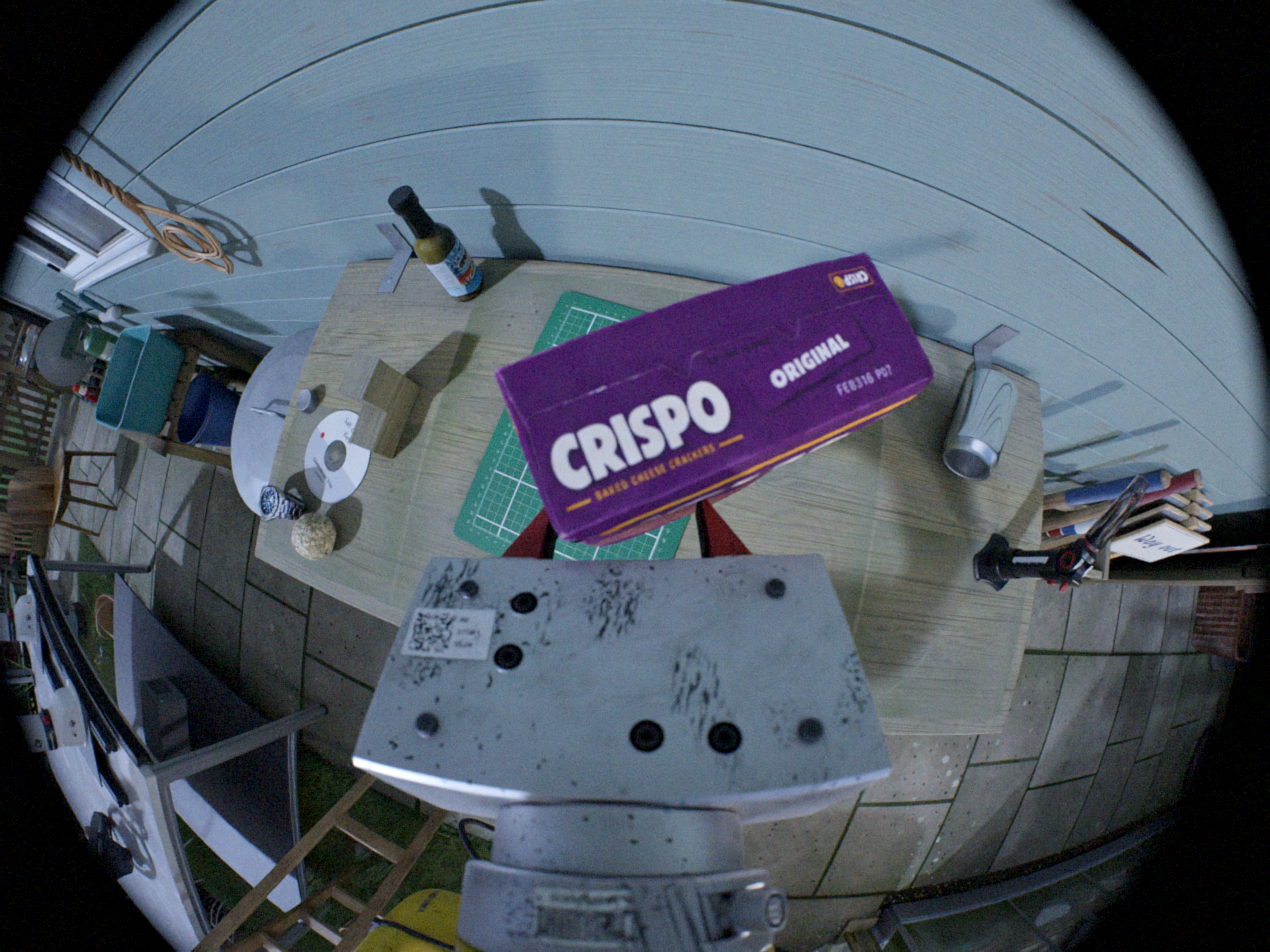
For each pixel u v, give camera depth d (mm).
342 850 1090
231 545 1347
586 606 114
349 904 851
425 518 420
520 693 93
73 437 1790
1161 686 820
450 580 122
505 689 94
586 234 418
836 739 78
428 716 85
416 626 108
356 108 241
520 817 73
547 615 112
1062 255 213
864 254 142
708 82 208
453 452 429
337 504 434
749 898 52
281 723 976
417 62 201
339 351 469
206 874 1029
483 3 155
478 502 414
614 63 205
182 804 937
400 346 458
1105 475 541
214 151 249
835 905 918
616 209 373
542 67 213
